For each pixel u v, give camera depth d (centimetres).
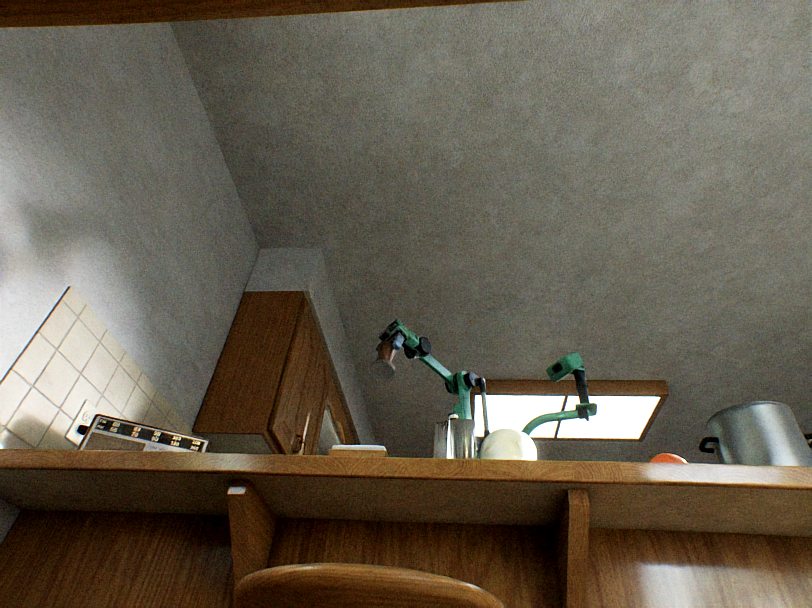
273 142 221.6
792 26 177.1
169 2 21.7
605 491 96.4
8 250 120.6
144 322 171.1
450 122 210.0
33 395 126.2
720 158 215.2
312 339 254.3
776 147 210.2
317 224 254.9
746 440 142.9
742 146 210.6
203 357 210.0
